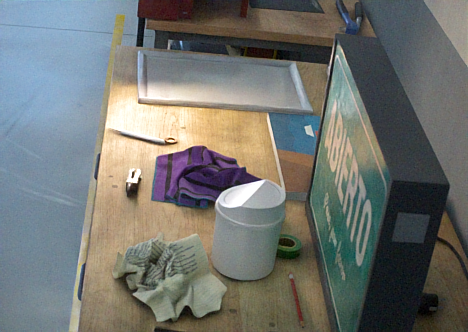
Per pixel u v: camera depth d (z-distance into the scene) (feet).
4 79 15.113
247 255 6.160
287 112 8.533
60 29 17.182
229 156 7.716
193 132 8.003
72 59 16.084
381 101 5.649
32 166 12.868
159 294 5.756
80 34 17.079
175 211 6.905
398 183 4.837
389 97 5.714
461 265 6.705
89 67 15.878
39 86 15.035
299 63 9.572
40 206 12.035
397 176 4.865
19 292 10.467
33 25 17.211
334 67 6.554
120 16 18.065
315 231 6.730
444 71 7.854
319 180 6.760
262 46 9.970
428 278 6.536
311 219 6.863
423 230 4.968
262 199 6.117
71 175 12.788
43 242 11.361
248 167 7.597
